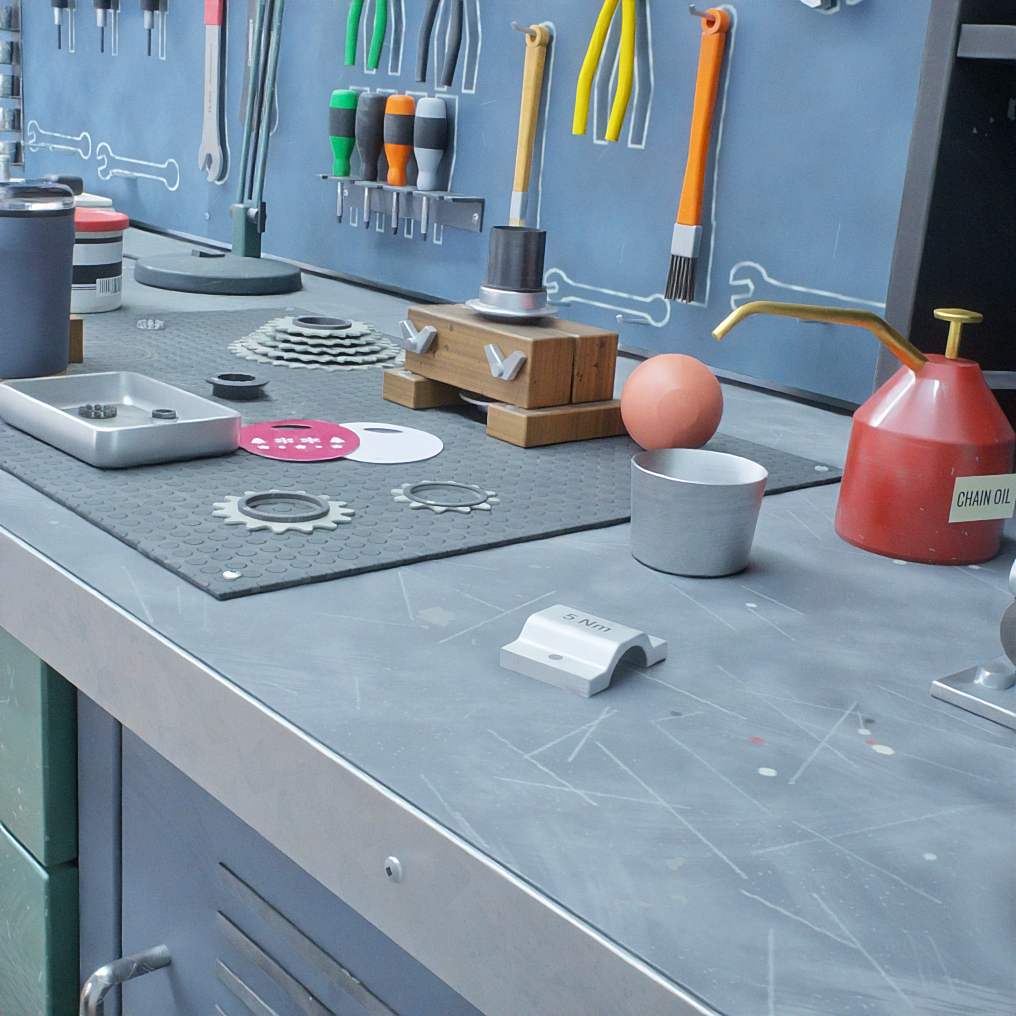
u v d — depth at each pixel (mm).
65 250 828
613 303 1154
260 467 746
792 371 1028
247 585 575
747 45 1021
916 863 409
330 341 1021
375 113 1325
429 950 417
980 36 707
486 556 645
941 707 519
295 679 499
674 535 631
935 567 681
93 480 700
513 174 1225
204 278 1308
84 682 580
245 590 572
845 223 978
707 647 558
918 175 740
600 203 1151
